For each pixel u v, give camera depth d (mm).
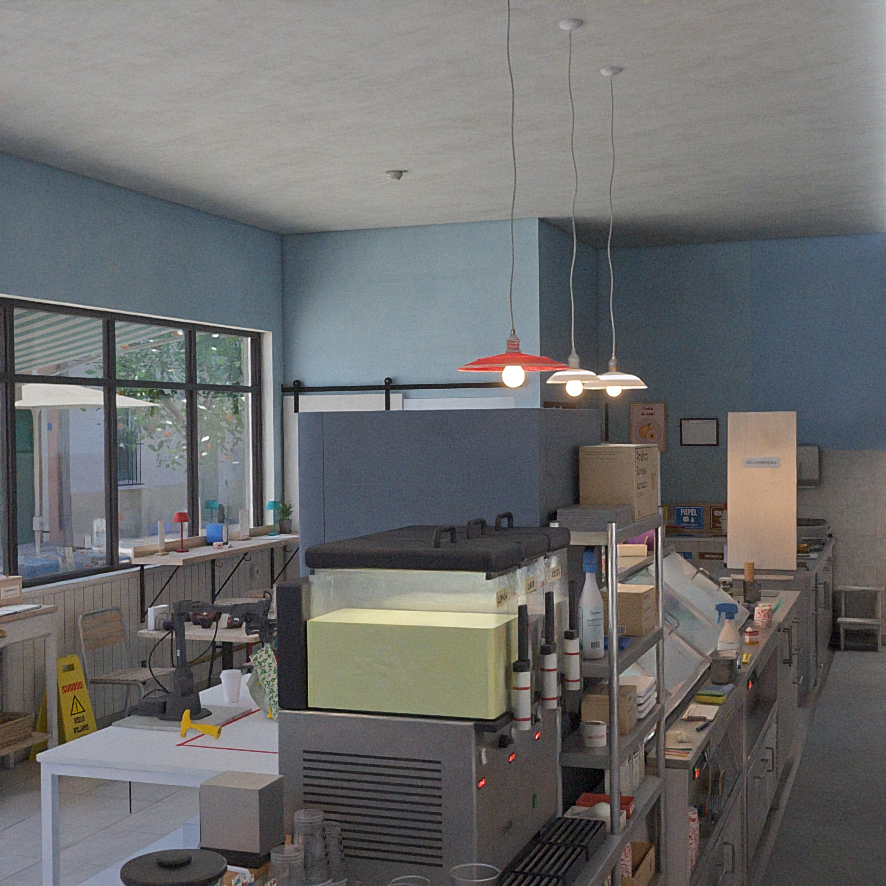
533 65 5693
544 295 9995
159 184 8341
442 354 10116
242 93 6106
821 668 9541
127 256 8471
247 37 5234
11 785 6926
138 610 8555
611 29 5188
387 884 2605
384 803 2604
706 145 7374
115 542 8496
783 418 8660
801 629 8575
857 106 6505
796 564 8552
